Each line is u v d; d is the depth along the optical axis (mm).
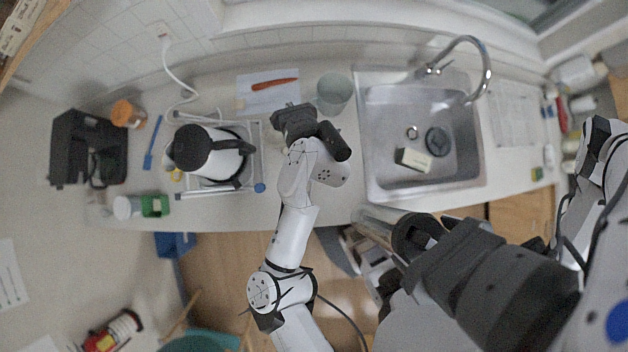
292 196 349
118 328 630
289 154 383
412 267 189
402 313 308
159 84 708
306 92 723
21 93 282
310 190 702
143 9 330
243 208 708
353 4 509
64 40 262
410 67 724
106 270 777
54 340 249
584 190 120
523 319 59
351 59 728
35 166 412
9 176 257
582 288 537
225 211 708
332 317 1529
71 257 558
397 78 723
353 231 1188
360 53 690
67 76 411
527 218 1015
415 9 509
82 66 413
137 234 1122
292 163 367
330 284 1541
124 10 302
